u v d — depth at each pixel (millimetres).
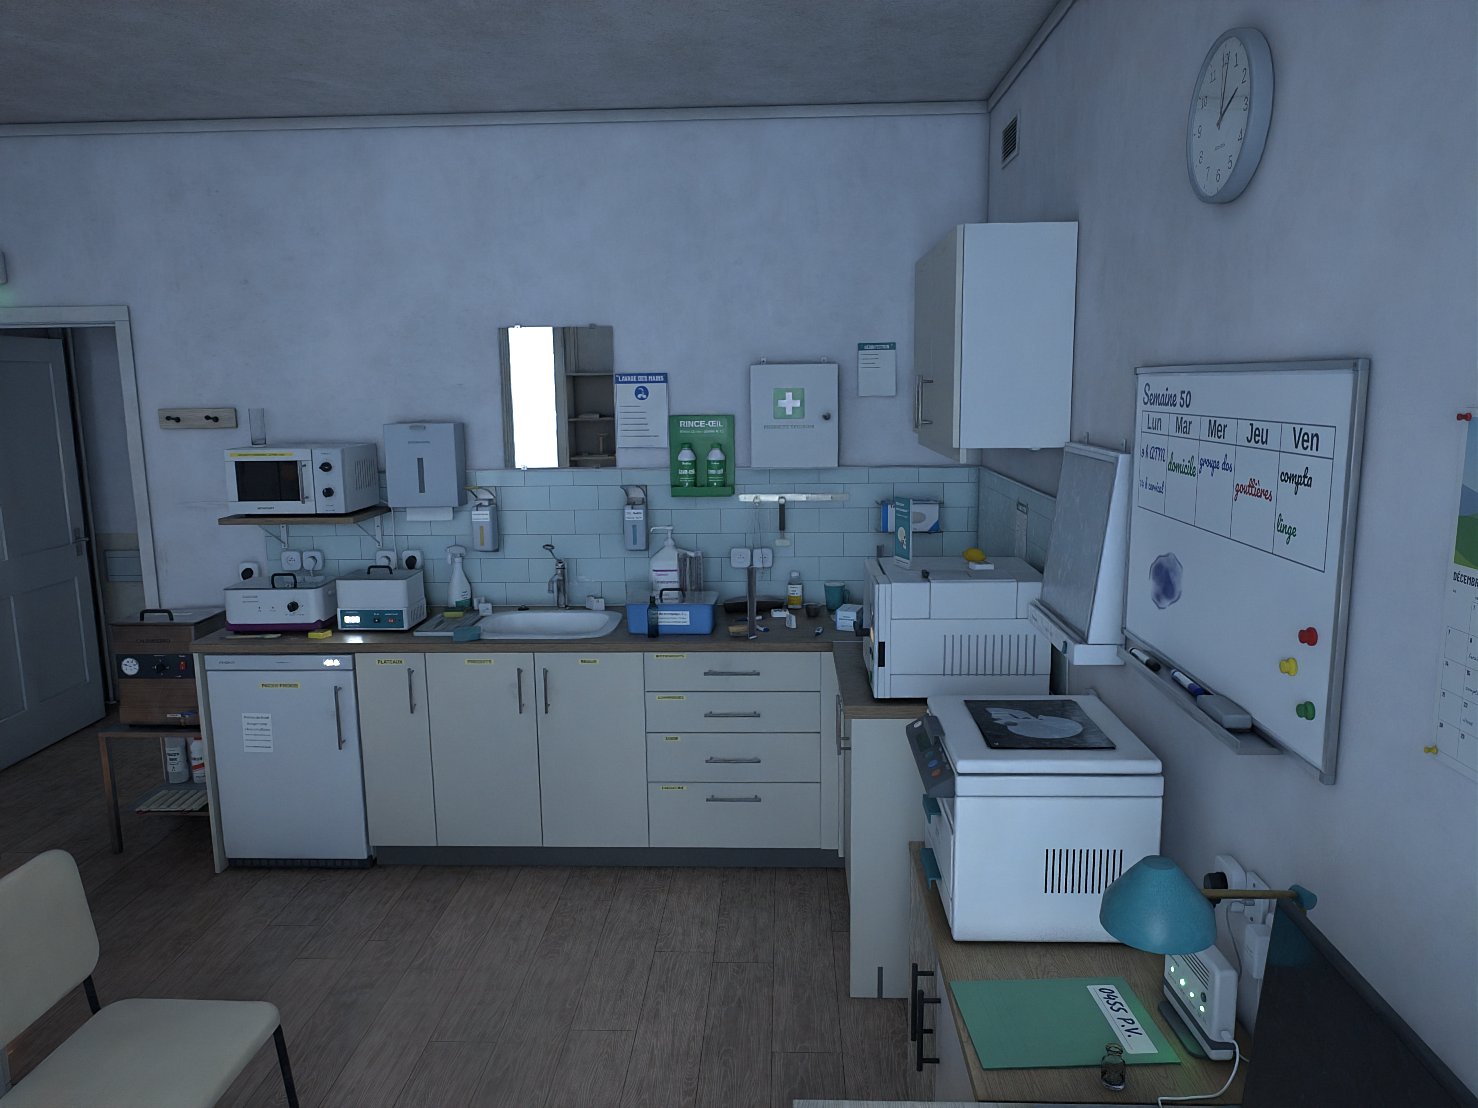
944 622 2886
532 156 4002
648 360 4111
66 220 4114
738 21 3006
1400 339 1311
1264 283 1682
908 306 4037
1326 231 1489
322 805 3845
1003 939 2001
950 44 3237
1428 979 1262
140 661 3987
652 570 4072
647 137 3974
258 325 4151
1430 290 1250
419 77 3511
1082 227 2705
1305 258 1549
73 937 2223
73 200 4100
